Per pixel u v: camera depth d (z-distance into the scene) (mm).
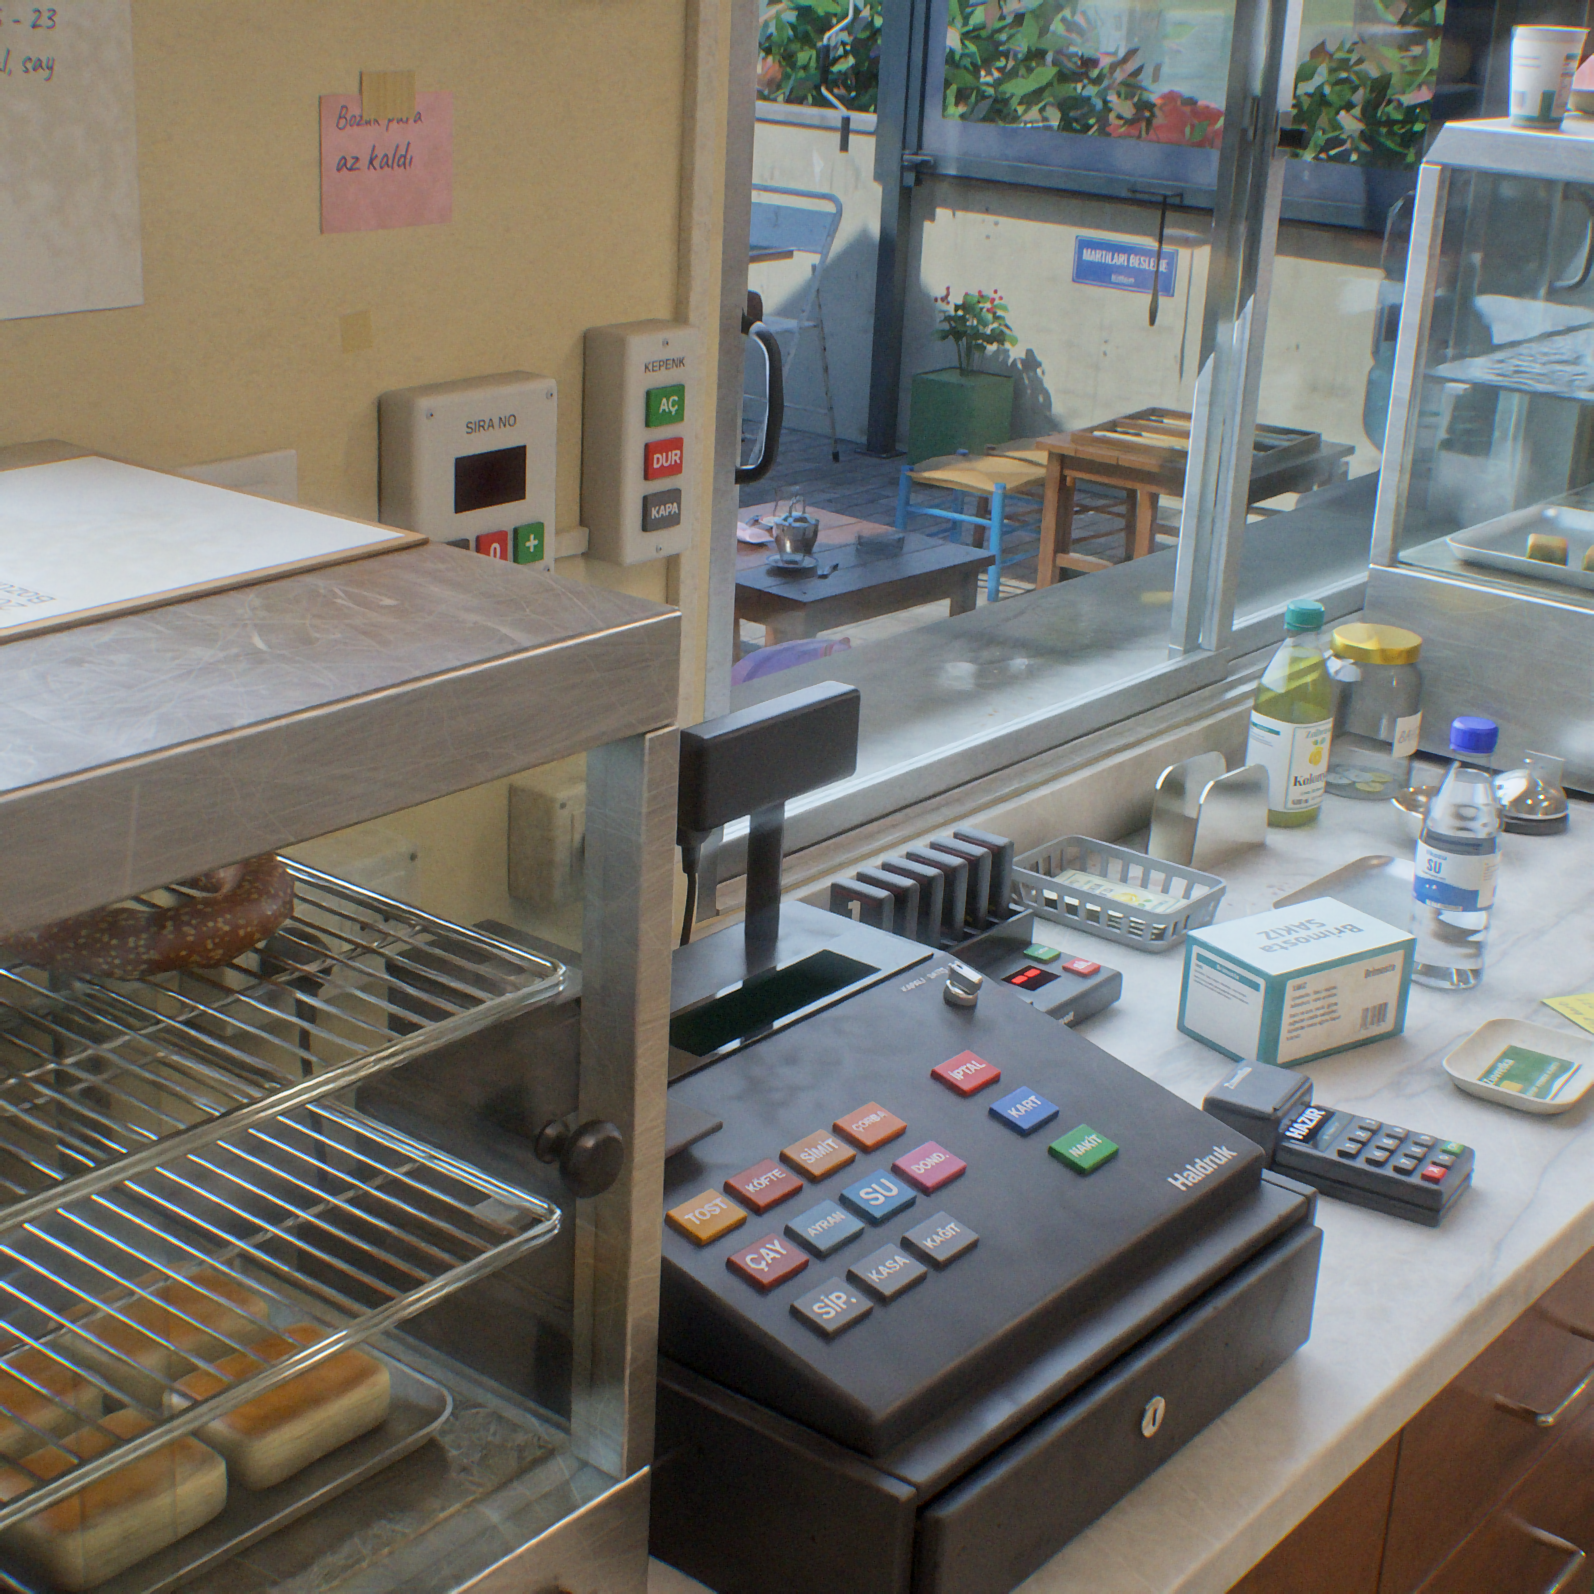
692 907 1731
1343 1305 1546
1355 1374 1473
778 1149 1351
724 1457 1228
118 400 1336
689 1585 1261
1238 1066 1748
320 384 1443
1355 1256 1603
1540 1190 1699
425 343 1499
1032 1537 1246
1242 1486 1363
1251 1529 1342
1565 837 2361
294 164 1389
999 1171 1379
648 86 1593
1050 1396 1253
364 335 1459
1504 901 2199
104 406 1330
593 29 1543
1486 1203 1678
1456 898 1974
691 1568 1263
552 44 1519
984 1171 1376
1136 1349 1429
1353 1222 1645
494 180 1509
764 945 1570
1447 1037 1925
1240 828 2261
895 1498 1163
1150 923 2032
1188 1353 1340
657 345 1600
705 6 1598
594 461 1621
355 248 1438
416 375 1499
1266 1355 1427
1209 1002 1877
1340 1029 1879
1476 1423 1685
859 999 1502
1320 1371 1474
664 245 1642
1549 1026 1953
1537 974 2049
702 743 1471
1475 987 2018
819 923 1607
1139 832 2317
